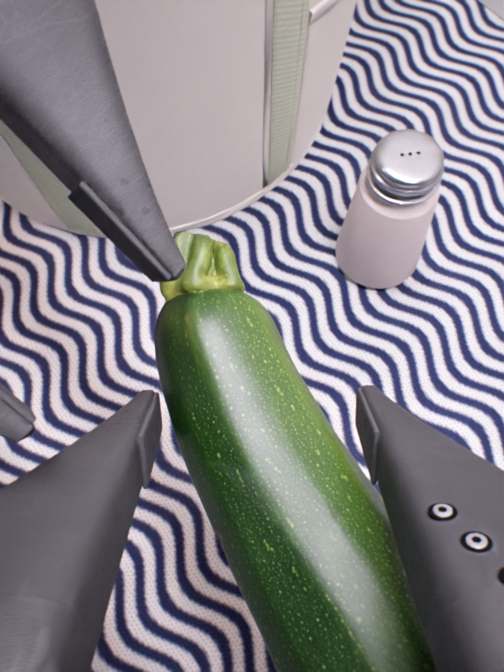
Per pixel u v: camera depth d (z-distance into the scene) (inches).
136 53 9.77
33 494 4.00
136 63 9.98
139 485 4.84
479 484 3.98
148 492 13.68
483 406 14.13
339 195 16.51
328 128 17.39
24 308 15.57
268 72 11.76
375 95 17.79
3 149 12.41
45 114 3.66
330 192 16.55
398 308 15.17
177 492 13.66
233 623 12.59
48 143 3.75
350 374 14.56
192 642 12.48
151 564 13.09
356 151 17.04
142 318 15.33
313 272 15.64
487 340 14.75
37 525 3.67
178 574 13.00
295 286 15.51
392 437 4.67
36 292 15.73
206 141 12.74
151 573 13.02
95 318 15.38
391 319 15.06
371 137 17.21
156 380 14.69
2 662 2.73
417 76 18.01
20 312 15.53
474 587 3.10
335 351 14.80
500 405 14.13
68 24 3.67
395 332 14.92
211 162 13.57
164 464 13.91
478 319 14.97
